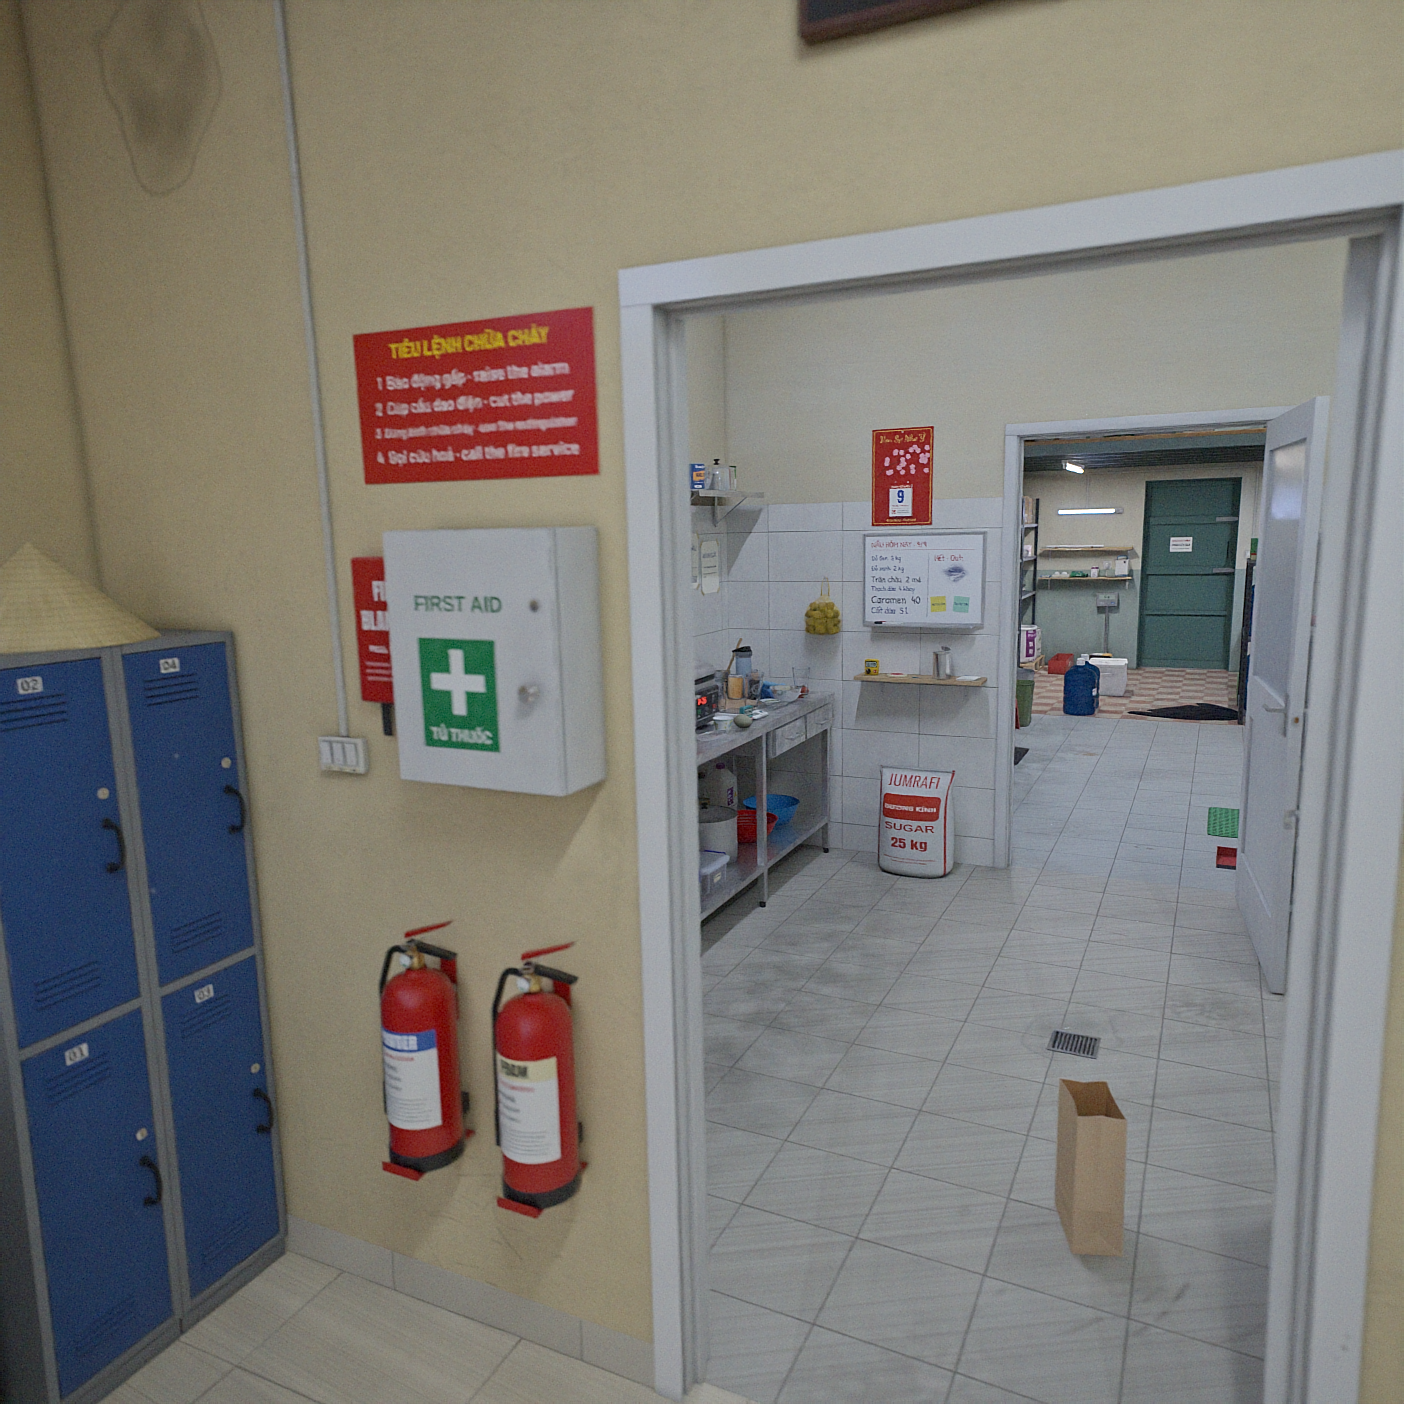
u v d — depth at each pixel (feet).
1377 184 4.300
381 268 6.517
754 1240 8.417
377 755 7.193
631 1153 6.791
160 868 7.172
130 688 6.902
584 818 6.528
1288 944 13.943
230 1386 7.167
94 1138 6.877
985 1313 7.626
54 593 6.769
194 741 7.349
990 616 16.544
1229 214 4.528
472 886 7.014
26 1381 6.822
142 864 7.051
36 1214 6.576
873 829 17.976
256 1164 8.061
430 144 6.220
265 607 7.422
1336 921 4.856
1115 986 12.780
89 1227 6.891
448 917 7.150
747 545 18.137
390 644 6.806
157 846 7.142
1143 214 4.665
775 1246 8.344
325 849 7.555
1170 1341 7.363
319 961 7.768
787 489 17.658
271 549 7.307
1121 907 15.324
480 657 6.054
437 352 6.426
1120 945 13.995
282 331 6.942
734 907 15.613
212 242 7.076
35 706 6.366
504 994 7.044
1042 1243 8.336
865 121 5.134
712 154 5.491
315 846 7.594
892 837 16.750
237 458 7.303
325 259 6.693
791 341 17.221
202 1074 7.575
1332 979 4.900
